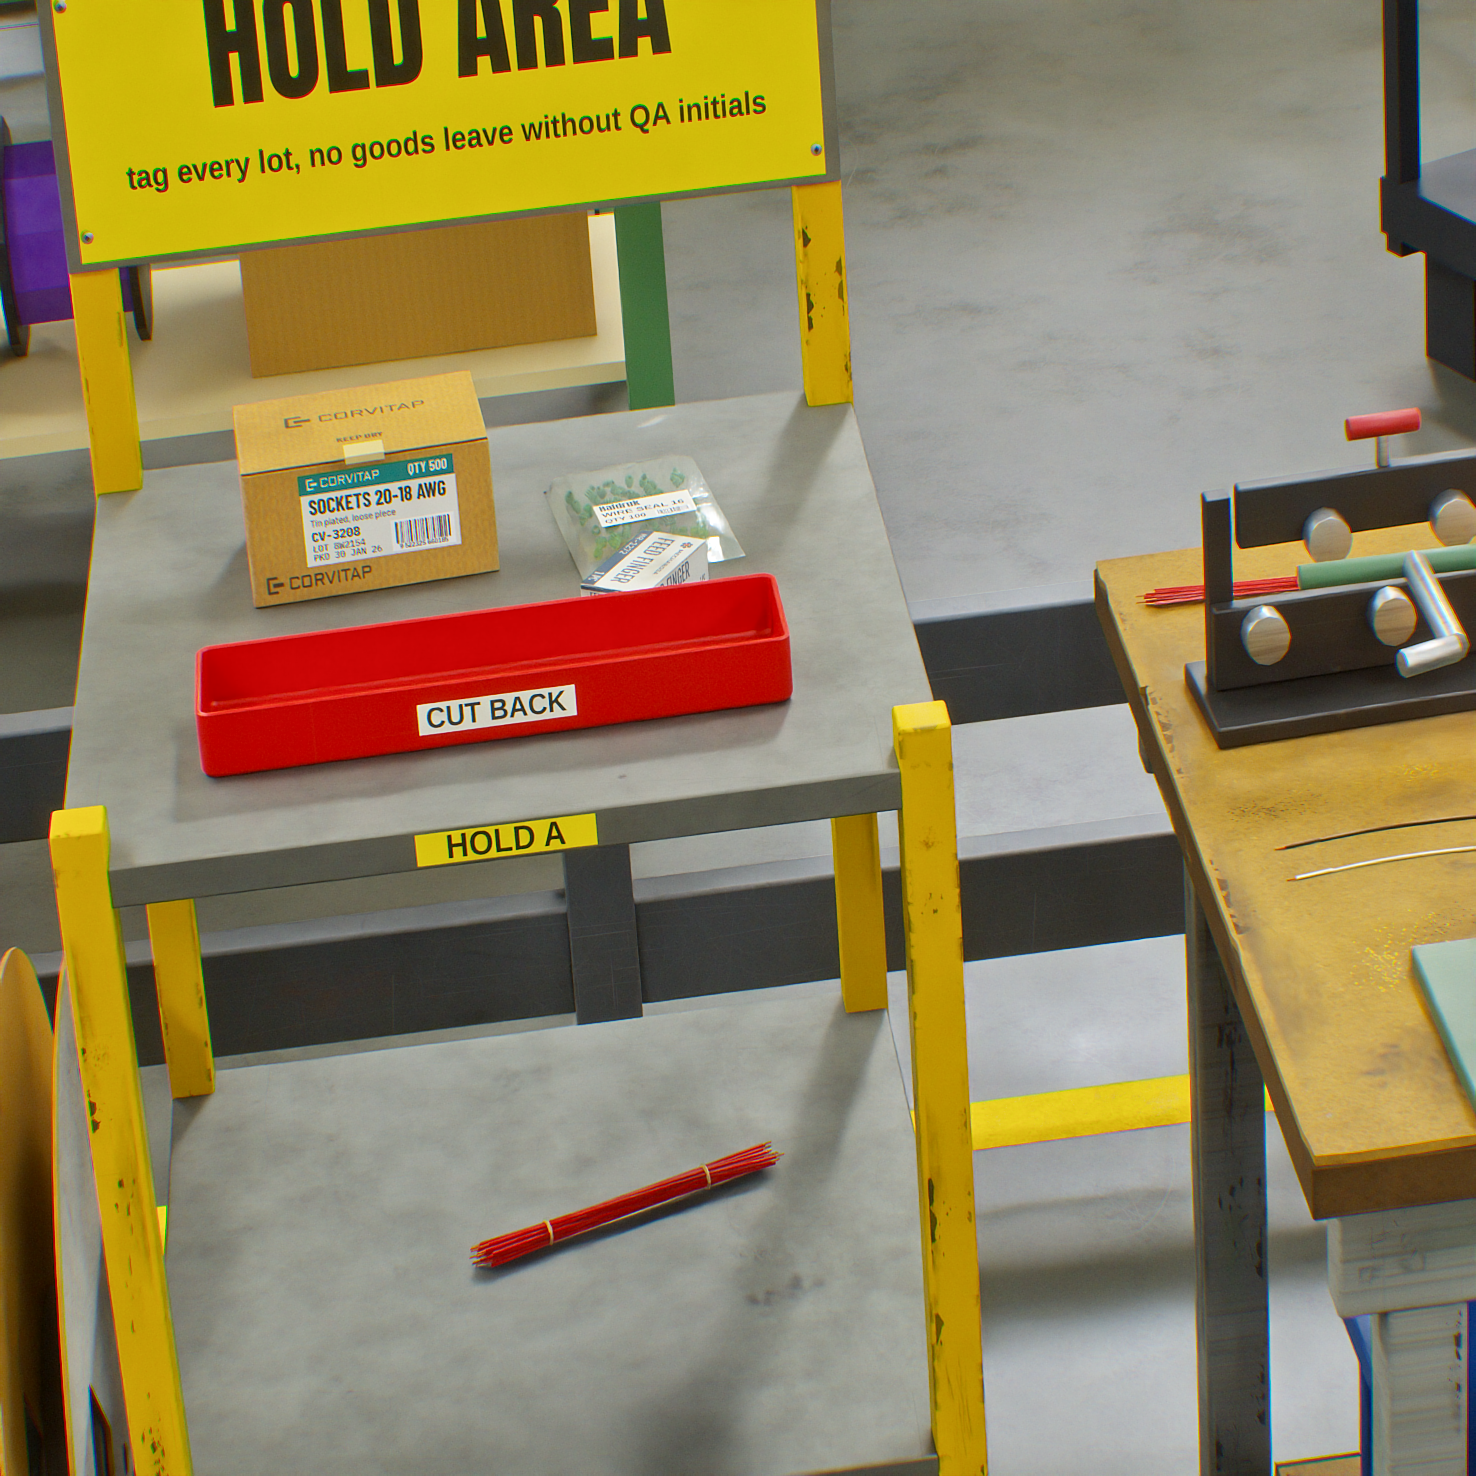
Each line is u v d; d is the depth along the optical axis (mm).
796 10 2742
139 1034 3872
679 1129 2888
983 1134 3917
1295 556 2841
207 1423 2644
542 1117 2916
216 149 2741
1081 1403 3554
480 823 2387
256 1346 2711
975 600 3820
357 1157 2892
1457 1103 2259
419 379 2717
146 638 2625
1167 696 2685
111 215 2750
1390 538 2852
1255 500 2614
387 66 2732
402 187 2761
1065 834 3902
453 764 2447
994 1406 3562
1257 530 2621
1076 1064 4007
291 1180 2874
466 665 2536
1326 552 2615
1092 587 3823
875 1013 2994
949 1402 2541
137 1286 2468
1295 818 2538
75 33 2707
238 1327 2731
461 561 2656
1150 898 3910
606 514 2677
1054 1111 3940
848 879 2963
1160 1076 3976
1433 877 2464
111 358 2788
